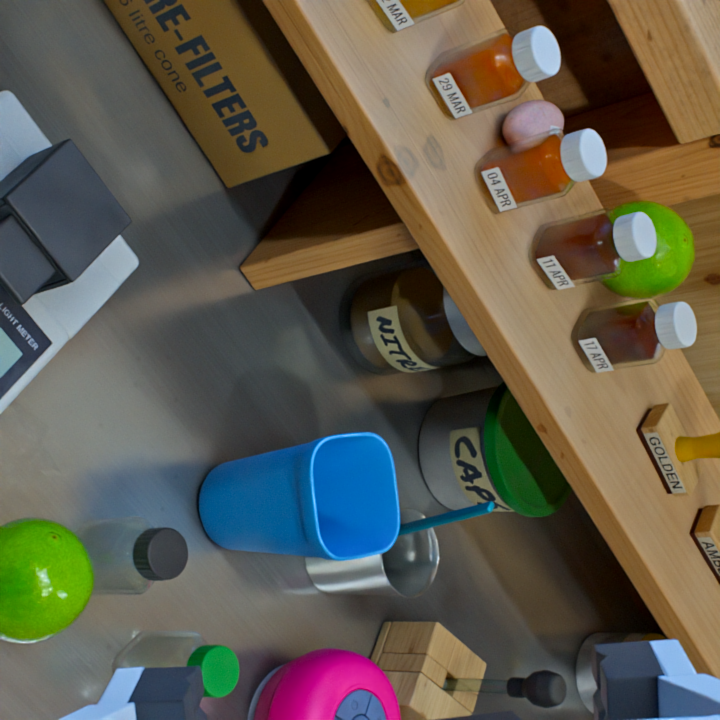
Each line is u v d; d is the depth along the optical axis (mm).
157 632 657
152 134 700
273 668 713
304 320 770
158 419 676
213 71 681
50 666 607
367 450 665
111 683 212
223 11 651
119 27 693
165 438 678
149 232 689
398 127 614
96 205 553
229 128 703
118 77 688
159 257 692
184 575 675
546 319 688
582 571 959
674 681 196
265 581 717
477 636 853
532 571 911
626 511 722
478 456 795
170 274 696
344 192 737
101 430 648
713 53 669
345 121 606
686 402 793
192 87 696
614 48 786
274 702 672
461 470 807
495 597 874
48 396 627
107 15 688
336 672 677
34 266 529
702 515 776
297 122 676
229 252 732
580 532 964
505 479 783
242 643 698
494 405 792
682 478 744
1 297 550
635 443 740
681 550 763
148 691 207
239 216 741
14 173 552
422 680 738
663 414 738
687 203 839
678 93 685
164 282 692
